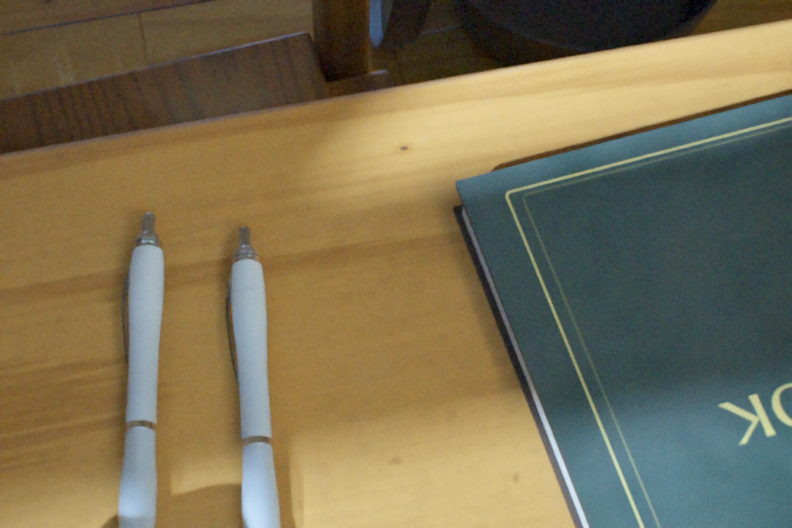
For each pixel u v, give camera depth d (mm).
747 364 462
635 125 531
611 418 452
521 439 470
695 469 444
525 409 475
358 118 532
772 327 468
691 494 440
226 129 529
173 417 473
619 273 478
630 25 1498
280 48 892
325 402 476
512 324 468
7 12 1509
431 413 474
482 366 483
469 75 544
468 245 502
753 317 470
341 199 515
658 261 480
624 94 538
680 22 1493
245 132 529
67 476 463
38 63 1477
